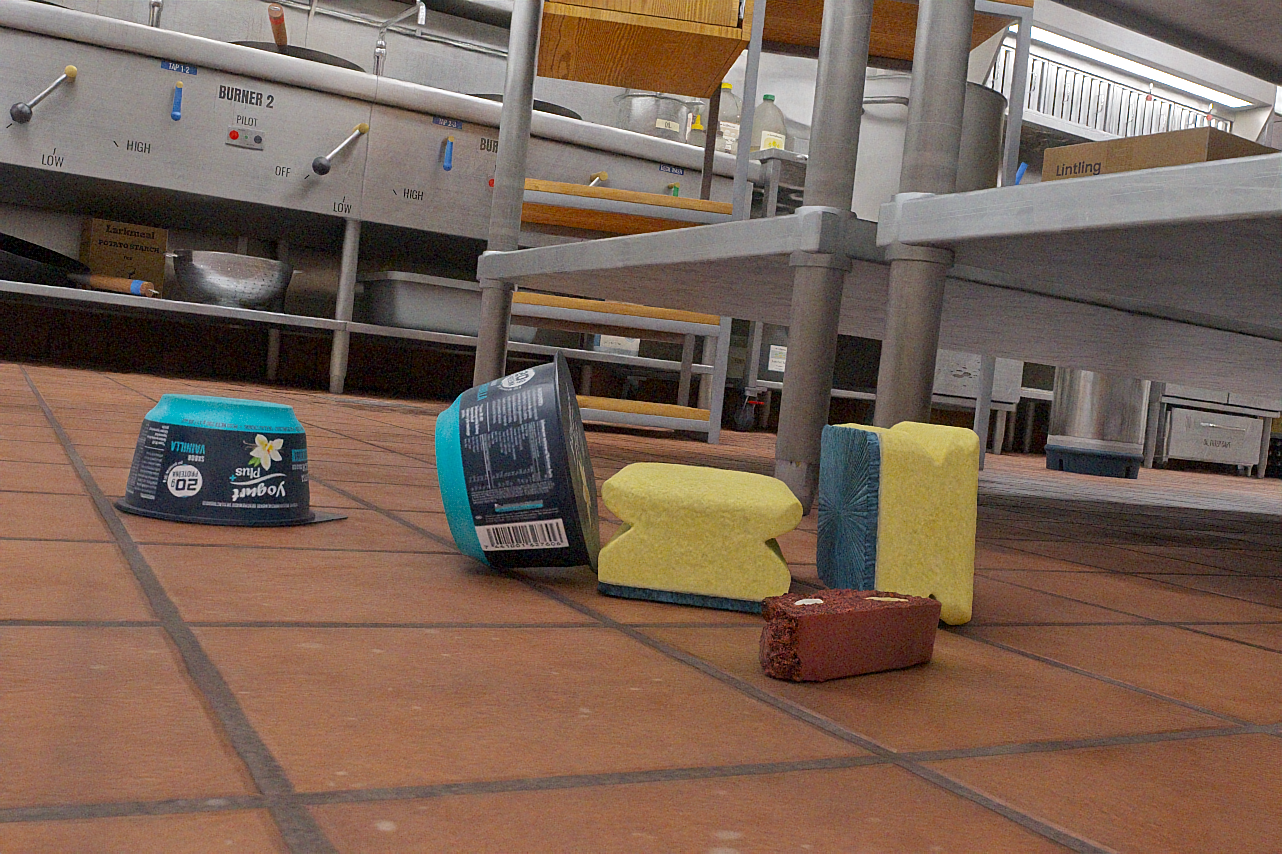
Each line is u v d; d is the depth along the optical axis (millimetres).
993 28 2580
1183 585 787
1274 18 2177
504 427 520
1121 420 3030
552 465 512
